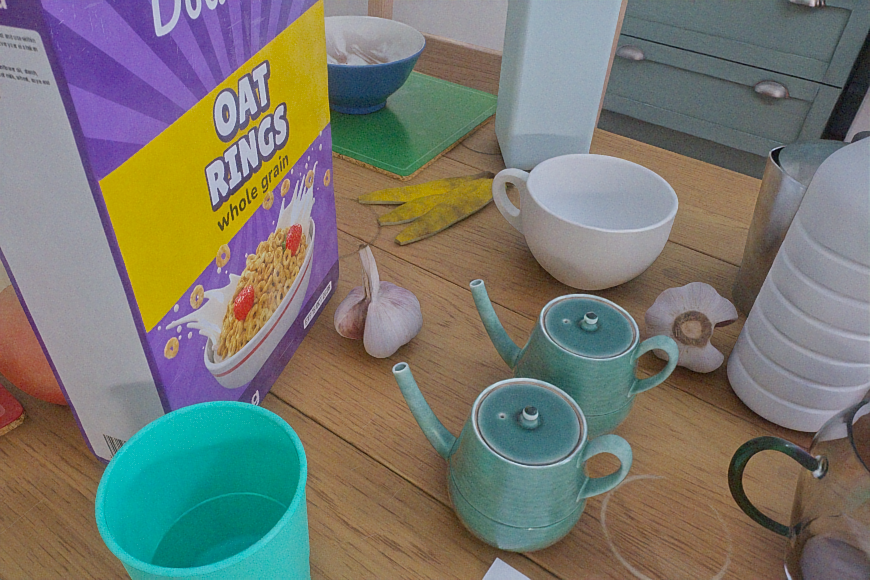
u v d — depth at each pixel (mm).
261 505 315
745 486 371
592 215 540
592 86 576
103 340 287
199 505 305
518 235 552
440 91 758
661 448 389
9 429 378
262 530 328
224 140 297
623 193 524
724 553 339
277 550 241
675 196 473
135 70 234
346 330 431
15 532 332
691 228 572
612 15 538
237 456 295
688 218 584
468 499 318
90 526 336
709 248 550
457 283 500
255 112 318
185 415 272
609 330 365
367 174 619
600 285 477
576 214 541
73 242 252
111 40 220
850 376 365
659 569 331
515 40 567
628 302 491
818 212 336
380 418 397
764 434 400
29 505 343
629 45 2154
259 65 312
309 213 406
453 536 340
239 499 313
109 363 296
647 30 2100
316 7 356
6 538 329
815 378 370
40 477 356
